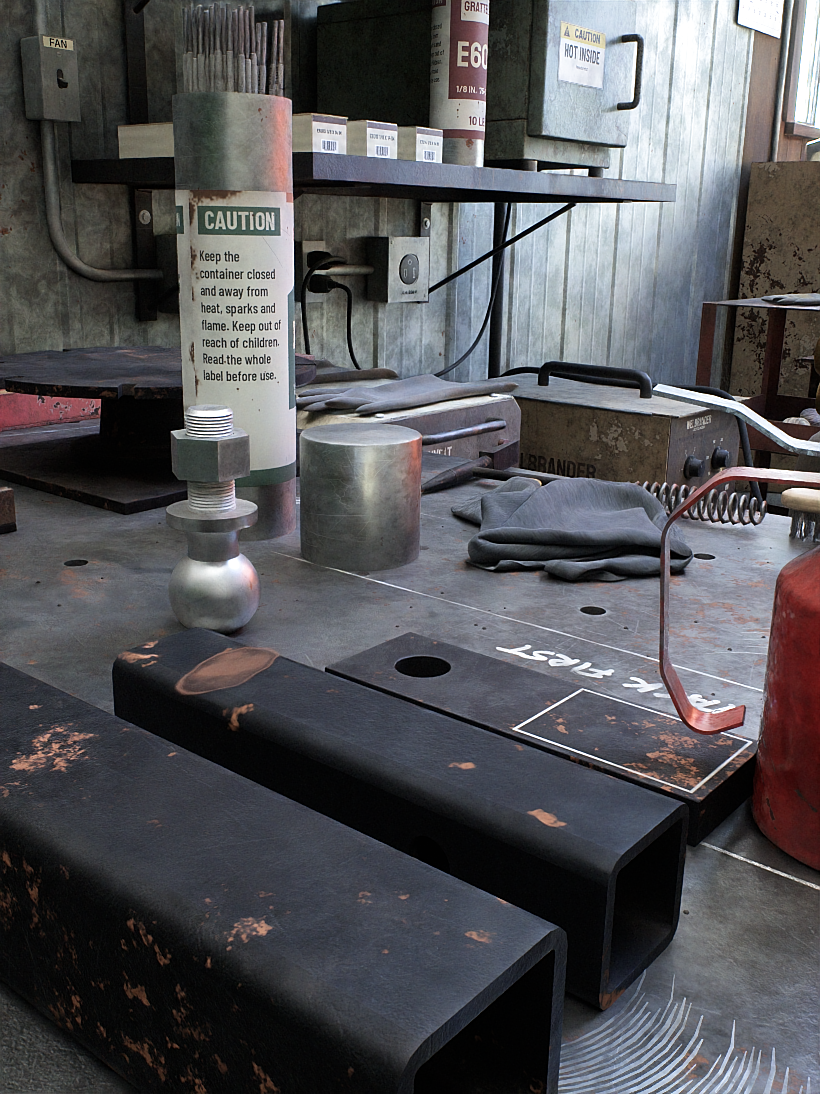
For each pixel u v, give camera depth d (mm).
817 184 3110
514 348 2492
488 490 949
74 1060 297
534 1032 266
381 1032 221
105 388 852
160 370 949
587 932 312
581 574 711
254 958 243
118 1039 281
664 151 2862
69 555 742
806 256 3169
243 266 731
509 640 605
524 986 265
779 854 402
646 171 2813
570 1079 293
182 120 716
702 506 864
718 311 3303
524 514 793
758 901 373
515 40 1597
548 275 2554
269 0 1774
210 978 247
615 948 340
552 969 258
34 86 1456
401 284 2063
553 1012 262
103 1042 286
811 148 3196
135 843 285
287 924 253
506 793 339
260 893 265
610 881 305
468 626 625
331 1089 227
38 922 296
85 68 1546
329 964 240
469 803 336
